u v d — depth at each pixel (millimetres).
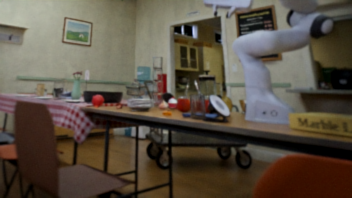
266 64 3821
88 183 1188
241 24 4223
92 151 3769
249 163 3154
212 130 1062
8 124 4000
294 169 305
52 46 4718
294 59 3571
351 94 3036
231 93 4108
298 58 3538
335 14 3444
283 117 1110
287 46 1281
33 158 1111
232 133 1001
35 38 4551
